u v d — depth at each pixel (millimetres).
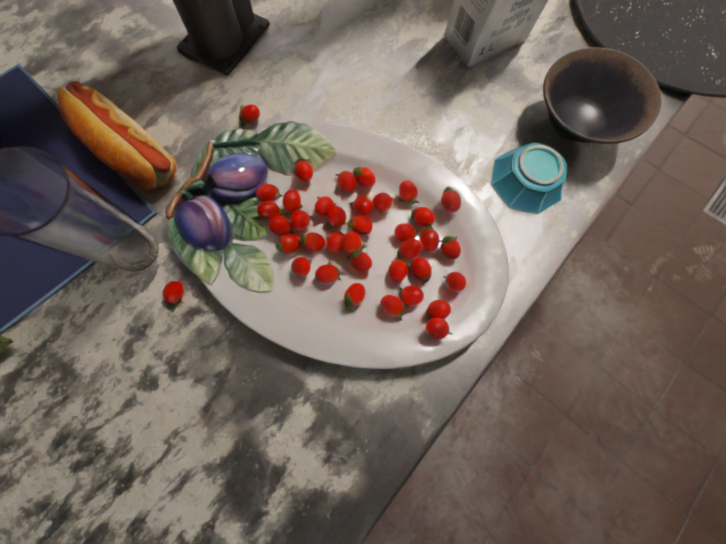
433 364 374
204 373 369
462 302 371
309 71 472
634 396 1228
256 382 368
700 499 1150
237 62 470
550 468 1165
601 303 1312
